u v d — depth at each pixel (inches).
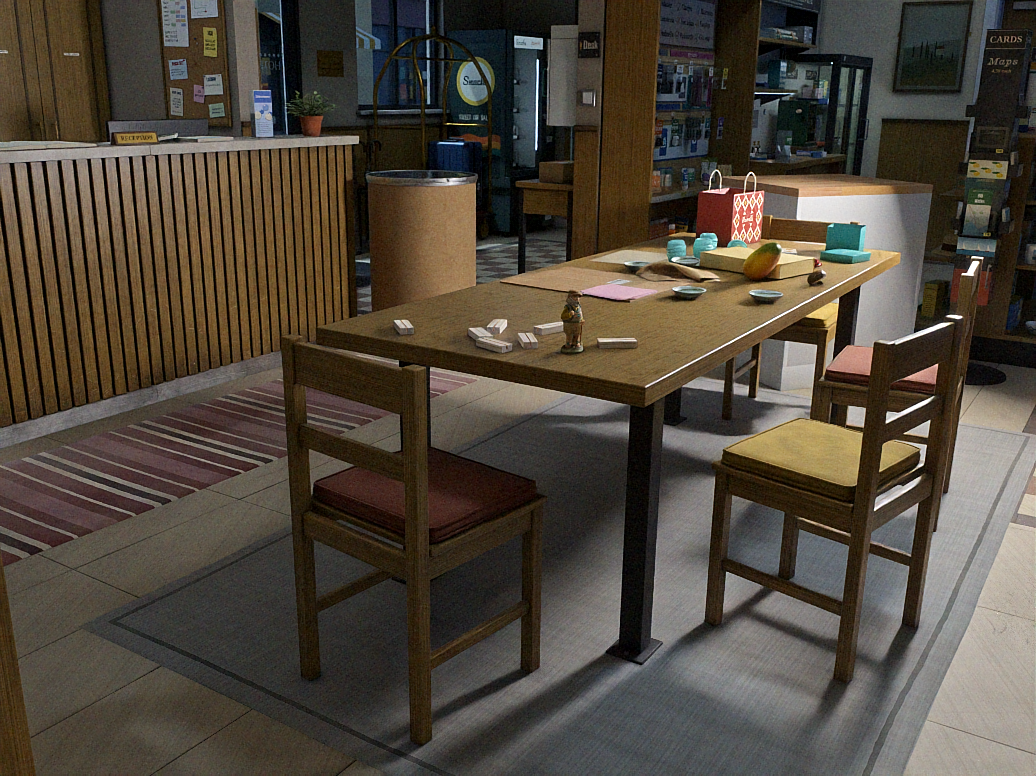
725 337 94.34
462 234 199.11
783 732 84.37
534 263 314.51
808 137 296.12
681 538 121.04
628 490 91.58
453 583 109.33
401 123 349.27
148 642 96.90
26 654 94.95
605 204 216.60
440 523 79.39
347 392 78.37
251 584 108.50
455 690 89.75
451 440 154.64
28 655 94.73
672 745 82.53
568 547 118.25
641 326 98.35
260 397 174.15
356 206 322.33
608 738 83.33
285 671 92.34
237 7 207.19
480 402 173.70
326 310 199.45
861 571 88.10
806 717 86.42
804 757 81.23
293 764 79.94
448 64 362.97
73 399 155.23
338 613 102.69
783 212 176.06
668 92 228.09
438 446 151.99
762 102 286.42
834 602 90.90
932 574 112.57
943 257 204.24
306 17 303.96
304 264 192.67
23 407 148.06
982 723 86.25
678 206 250.75
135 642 96.87
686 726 85.01
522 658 92.73
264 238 182.99
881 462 93.15
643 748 82.12
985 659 96.06
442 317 101.18
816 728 84.94
